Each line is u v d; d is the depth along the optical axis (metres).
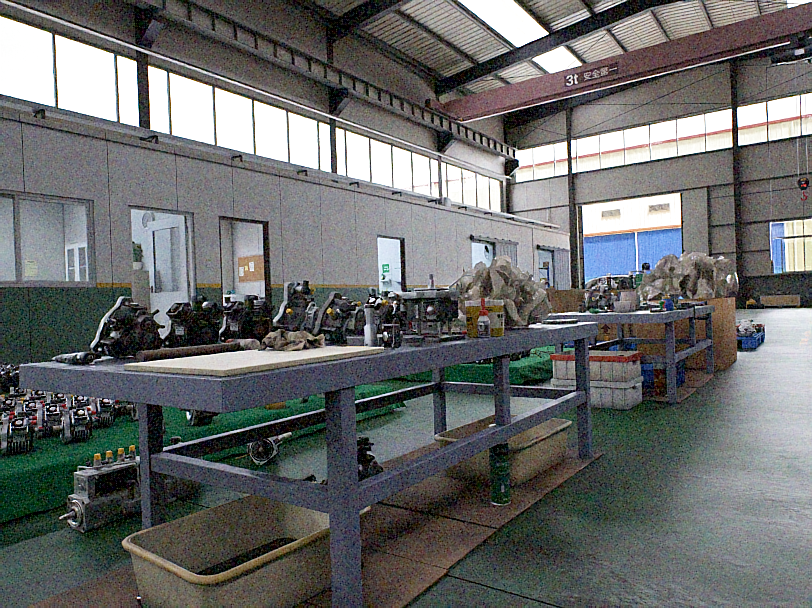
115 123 7.967
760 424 2.887
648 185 23.701
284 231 10.003
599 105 24.765
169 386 1.013
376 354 1.277
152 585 1.244
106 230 7.520
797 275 20.879
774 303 20.669
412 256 13.112
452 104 21.377
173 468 1.504
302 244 10.341
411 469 1.353
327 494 1.190
